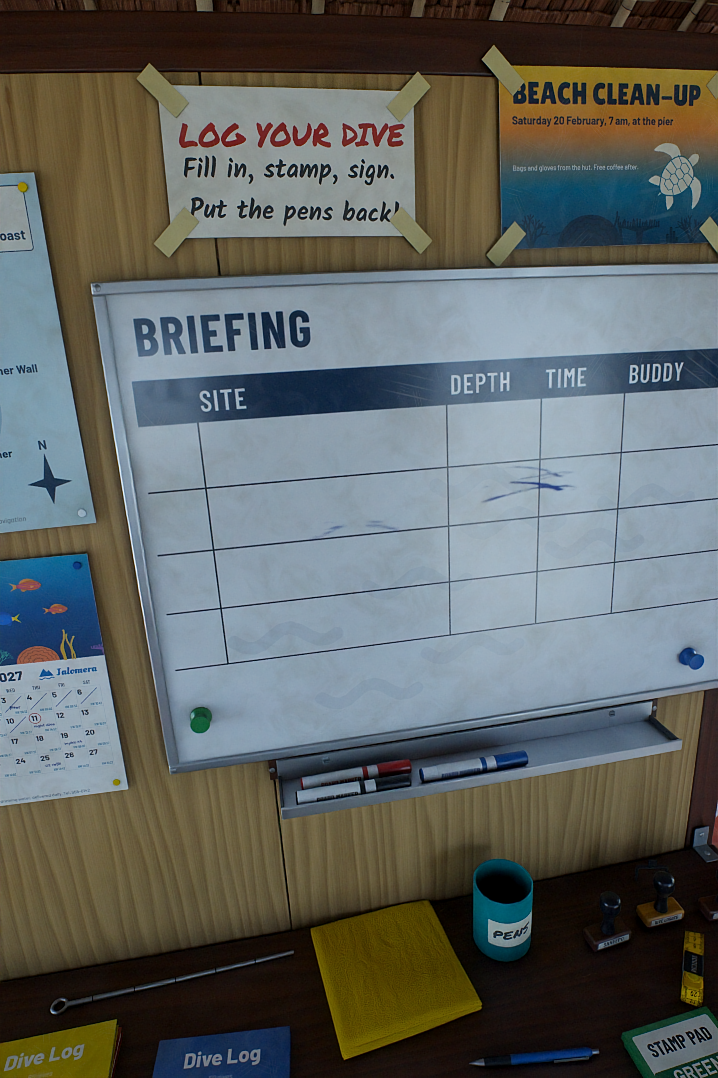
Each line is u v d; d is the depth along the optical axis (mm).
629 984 712
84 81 532
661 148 630
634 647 781
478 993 715
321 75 563
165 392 602
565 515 714
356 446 650
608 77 602
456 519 692
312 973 752
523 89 592
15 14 510
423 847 822
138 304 577
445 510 687
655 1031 642
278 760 729
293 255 601
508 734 775
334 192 588
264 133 564
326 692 721
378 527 678
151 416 606
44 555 635
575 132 611
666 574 761
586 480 707
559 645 760
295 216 587
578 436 691
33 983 754
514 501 698
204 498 636
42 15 513
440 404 654
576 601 748
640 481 720
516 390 664
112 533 641
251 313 597
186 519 639
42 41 518
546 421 680
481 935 758
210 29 538
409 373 639
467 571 711
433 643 728
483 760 725
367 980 727
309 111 565
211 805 748
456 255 628
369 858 811
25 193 543
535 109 599
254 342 605
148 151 555
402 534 685
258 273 600
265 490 645
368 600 699
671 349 683
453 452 670
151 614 655
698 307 676
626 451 707
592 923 796
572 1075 622
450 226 619
